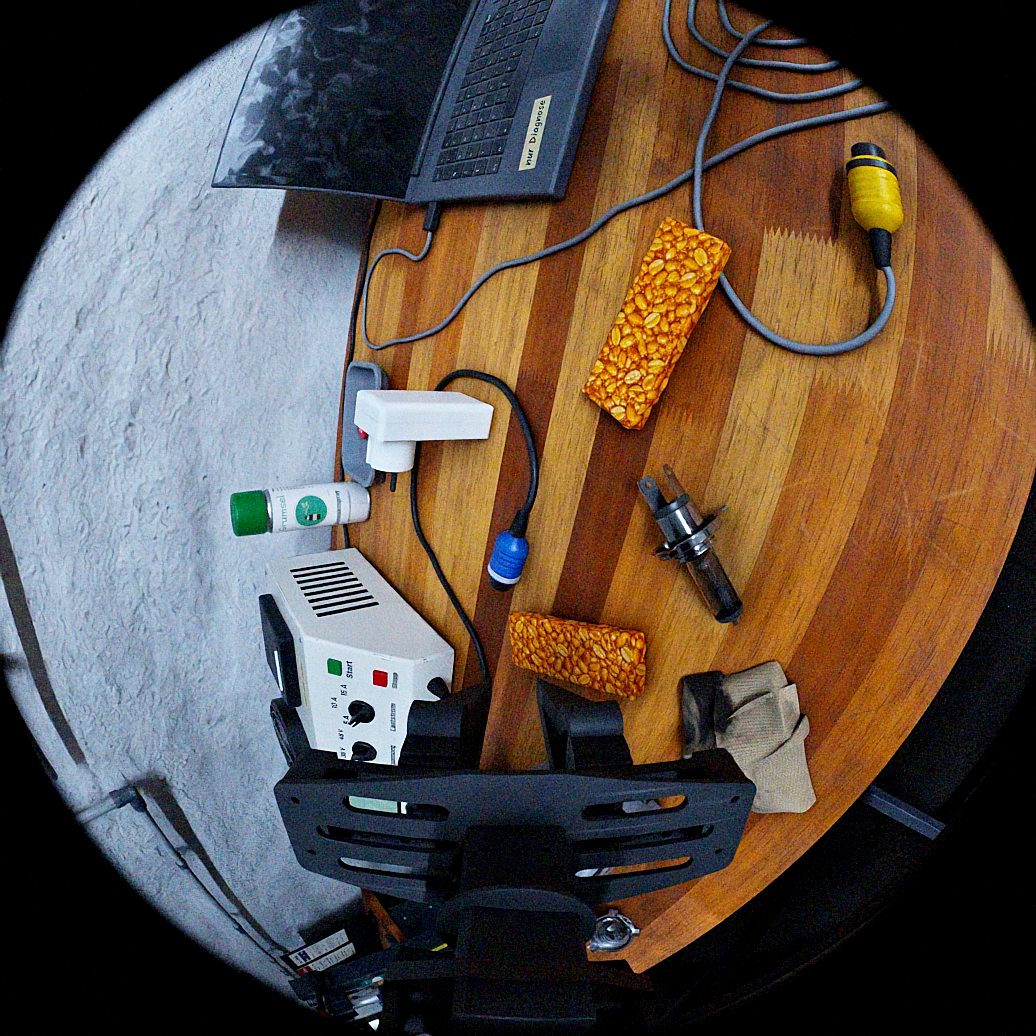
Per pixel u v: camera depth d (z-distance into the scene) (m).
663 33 0.198
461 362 0.409
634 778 0.119
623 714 0.308
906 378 0.160
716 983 0.326
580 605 0.331
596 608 0.320
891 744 0.168
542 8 0.253
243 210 0.467
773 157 0.183
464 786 0.117
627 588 0.299
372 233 0.536
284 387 0.635
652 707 0.289
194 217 0.415
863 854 0.755
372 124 0.369
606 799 0.118
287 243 0.536
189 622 0.628
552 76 0.265
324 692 0.435
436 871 1.639
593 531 0.316
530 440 0.344
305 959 0.982
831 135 0.153
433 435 0.351
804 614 0.211
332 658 0.420
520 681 0.390
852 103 0.135
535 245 0.327
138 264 0.381
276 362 0.608
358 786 0.116
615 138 0.256
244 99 0.298
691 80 0.202
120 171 0.299
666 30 0.196
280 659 0.445
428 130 0.389
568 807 0.118
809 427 0.202
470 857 0.103
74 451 0.399
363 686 0.428
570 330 0.312
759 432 0.224
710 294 0.226
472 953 0.068
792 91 0.158
